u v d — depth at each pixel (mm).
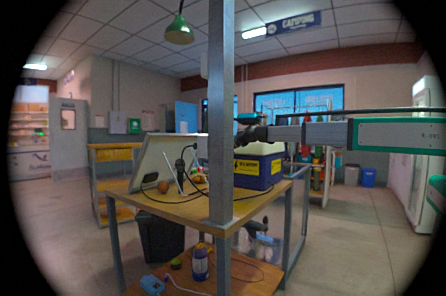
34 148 4403
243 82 5689
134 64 5454
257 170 999
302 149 3029
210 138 601
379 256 1590
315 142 614
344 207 2879
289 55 4904
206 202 829
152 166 971
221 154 583
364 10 2744
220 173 591
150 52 4684
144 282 1090
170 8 2956
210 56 578
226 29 556
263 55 4960
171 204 801
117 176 5066
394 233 1972
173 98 6828
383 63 3802
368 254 1643
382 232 2026
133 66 5452
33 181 4124
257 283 1170
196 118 6719
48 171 4730
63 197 3154
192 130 6582
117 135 5211
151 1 2732
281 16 3192
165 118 6264
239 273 1269
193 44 4334
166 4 2843
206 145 608
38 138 4437
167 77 6542
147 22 3330
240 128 5860
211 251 1509
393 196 3293
